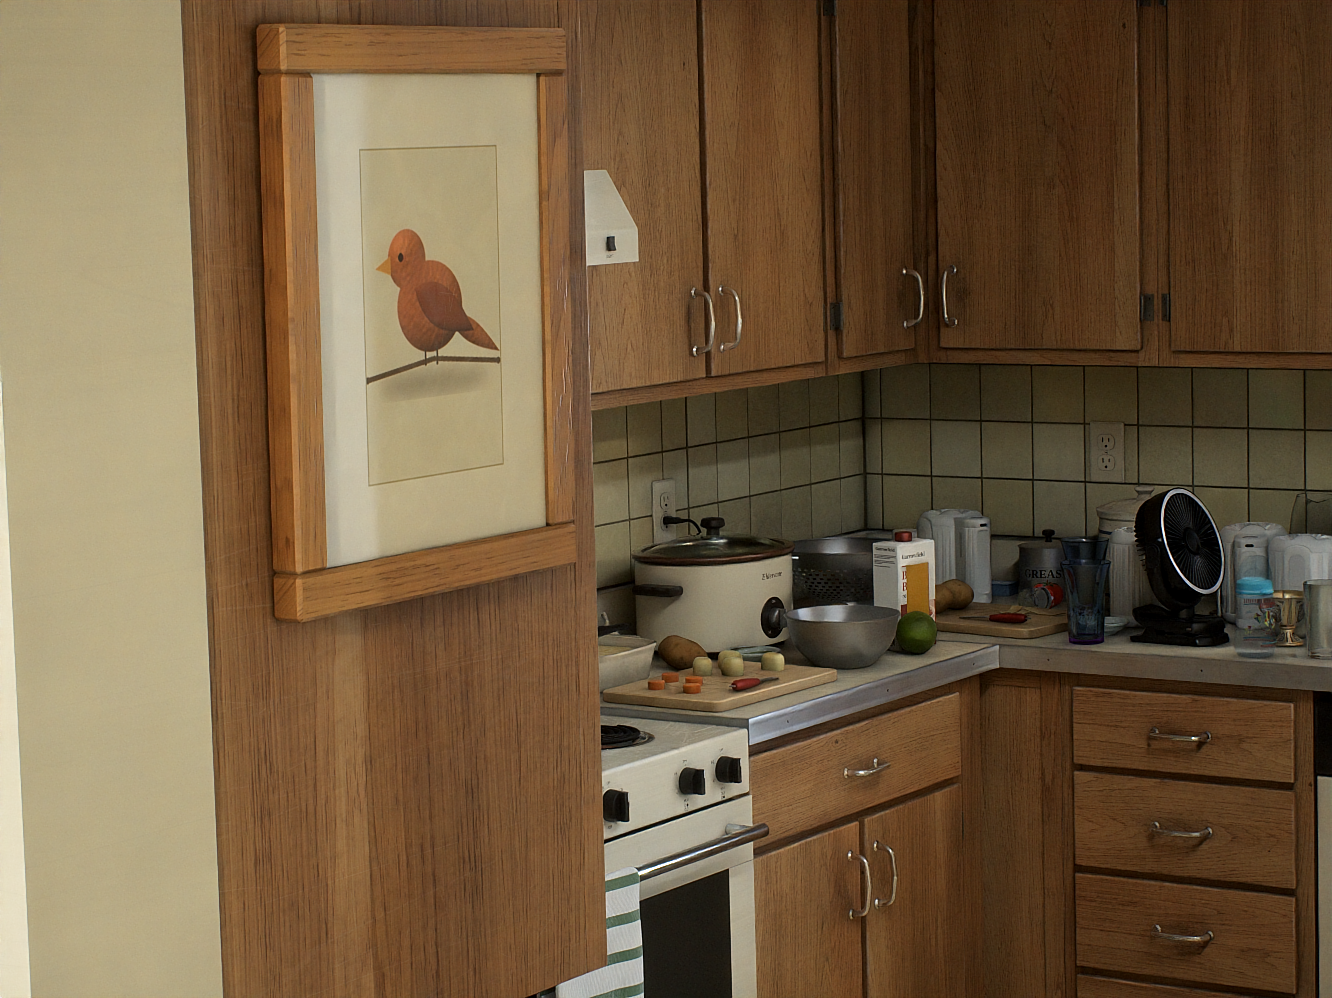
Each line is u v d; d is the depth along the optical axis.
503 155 1.647
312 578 1.535
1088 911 5.774
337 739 1.582
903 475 6.591
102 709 1.444
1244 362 5.843
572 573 1.737
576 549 1.739
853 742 5.428
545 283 1.678
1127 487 6.320
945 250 6.127
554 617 1.725
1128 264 5.927
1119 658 5.669
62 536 1.420
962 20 6.058
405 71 1.575
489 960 1.689
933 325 6.175
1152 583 5.689
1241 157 5.788
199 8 1.483
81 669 1.432
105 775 1.447
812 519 6.476
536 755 1.717
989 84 6.041
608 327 5.324
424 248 1.599
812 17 5.805
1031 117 6.002
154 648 1.470
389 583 1.583
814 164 5.829
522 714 1.705
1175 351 5.913
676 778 4.958
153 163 1.458
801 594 6.432
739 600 5.701
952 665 5.658
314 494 1.533
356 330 1.559
